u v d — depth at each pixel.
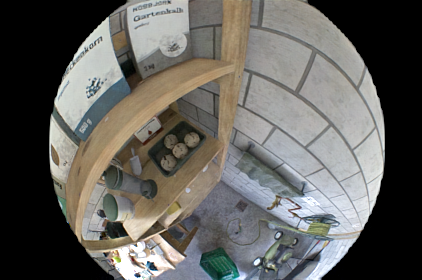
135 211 0.262
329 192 0.218
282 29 0.070
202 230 1.103
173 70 0.136
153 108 0.092
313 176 0.265
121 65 0.119
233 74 0.170
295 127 0.226
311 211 0.401
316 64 0.081
